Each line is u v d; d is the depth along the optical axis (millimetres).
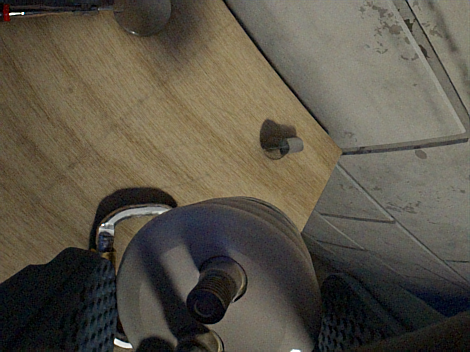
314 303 51
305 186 266
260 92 265
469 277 552
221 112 225
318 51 281
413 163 329
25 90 105
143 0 191
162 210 147
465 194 333
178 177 175
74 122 127
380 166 358
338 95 306
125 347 80
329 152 310
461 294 691
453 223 392
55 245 87
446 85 253
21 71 106
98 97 147
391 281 814
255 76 267
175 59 206
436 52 234
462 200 344
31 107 106
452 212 371
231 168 213
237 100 242
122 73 166
